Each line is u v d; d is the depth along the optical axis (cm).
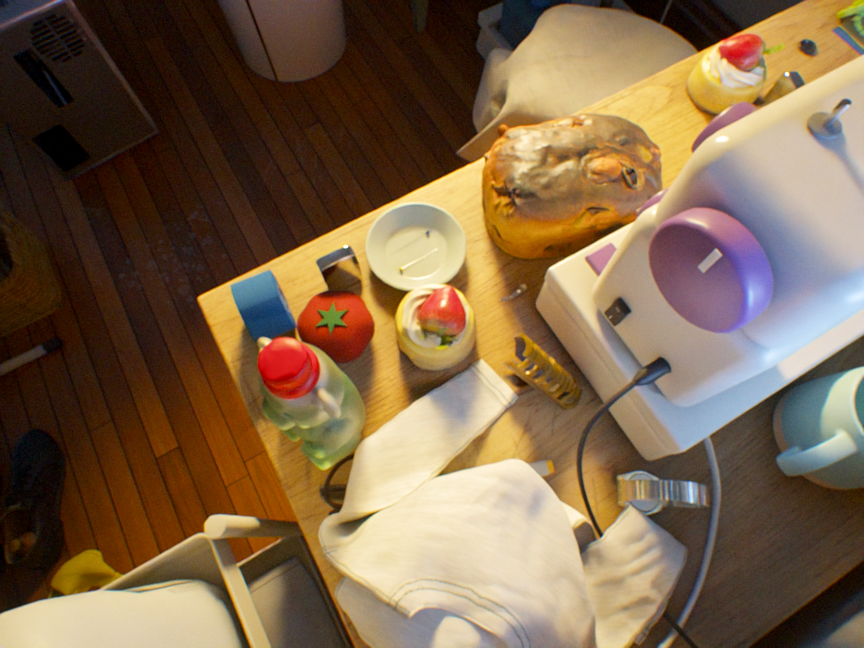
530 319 53.8
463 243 54.9
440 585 35.7
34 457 118.6
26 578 114.0
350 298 50.5
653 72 102.1
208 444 124.0
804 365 43.0
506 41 149.3
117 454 123.3
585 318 44.8
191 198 148.8
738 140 26.2
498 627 34.8
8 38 115.0
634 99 64.0
